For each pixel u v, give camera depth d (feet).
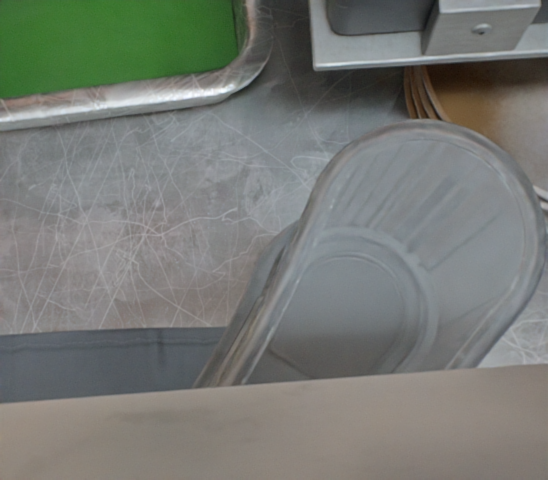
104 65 1.563
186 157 1.648
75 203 1.637
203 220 1.623
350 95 1.662
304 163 1.638
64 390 1.564
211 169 1.642
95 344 1.580
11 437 0.274
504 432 0.244
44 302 1.602
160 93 1.452
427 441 0.243
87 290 1.604
